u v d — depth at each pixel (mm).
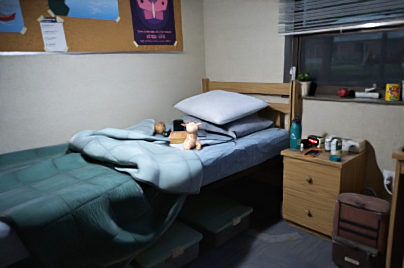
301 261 1945
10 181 1517
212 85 3017
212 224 2111
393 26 2045
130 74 2594
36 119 2167
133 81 2623
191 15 2936
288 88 2432
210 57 3076
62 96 2258
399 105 1997
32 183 1519
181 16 2849
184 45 2931
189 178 1650
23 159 1871
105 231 1372
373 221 1741
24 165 1792
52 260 1294
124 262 1559
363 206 1765
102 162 1789
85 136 1839
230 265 1928
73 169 1693
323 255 1997
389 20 1896
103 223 1373
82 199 1340
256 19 2616
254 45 2678
